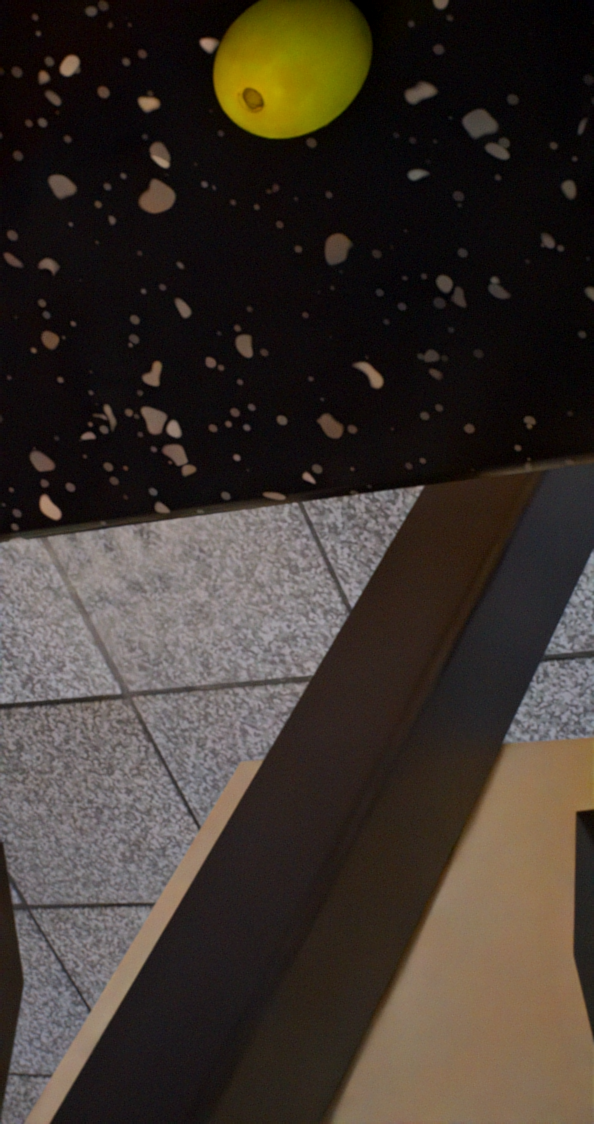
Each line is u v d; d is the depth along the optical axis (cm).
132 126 33.5
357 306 34.0
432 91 31.3
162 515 38.3
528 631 44.8
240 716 156.6
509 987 37.8
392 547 45.8
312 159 32.7
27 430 38.2
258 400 35.9
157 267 35.0
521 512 45.4
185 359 35.9
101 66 33.1
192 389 36.3
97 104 33.5
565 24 29.9
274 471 36.7
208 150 33.3
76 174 34.5
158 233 34.6
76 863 173.6
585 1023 36.3
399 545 45.8
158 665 156.5
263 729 156.5
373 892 38.5
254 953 36.3
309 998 36.4
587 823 12.2
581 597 138.6
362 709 41.2
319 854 37.9
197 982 36.2
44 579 155.5
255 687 154.3
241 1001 35.4
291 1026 35.9
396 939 39.1
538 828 41.2
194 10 31.9
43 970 184.2
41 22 33.0
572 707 144.5
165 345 35.9
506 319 33.2
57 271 35.8
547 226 31.9
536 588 45.4
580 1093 35.0
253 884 37.9
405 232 32.9
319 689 42.3
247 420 36.2
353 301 34.0
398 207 32.7
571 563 47.0
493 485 46.3
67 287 35.9
